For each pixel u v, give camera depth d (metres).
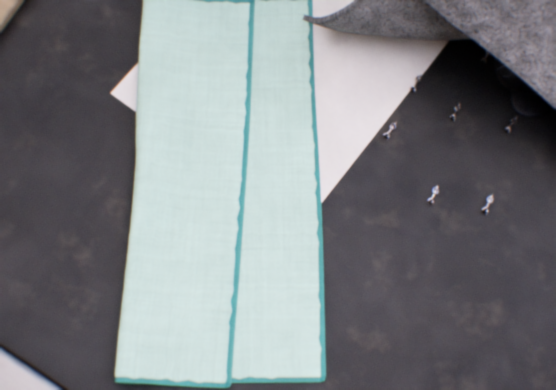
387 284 0.606
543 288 0.607
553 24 0.579
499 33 0.590
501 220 0.622
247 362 0.586
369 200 0.626
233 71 0.655
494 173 0.634
